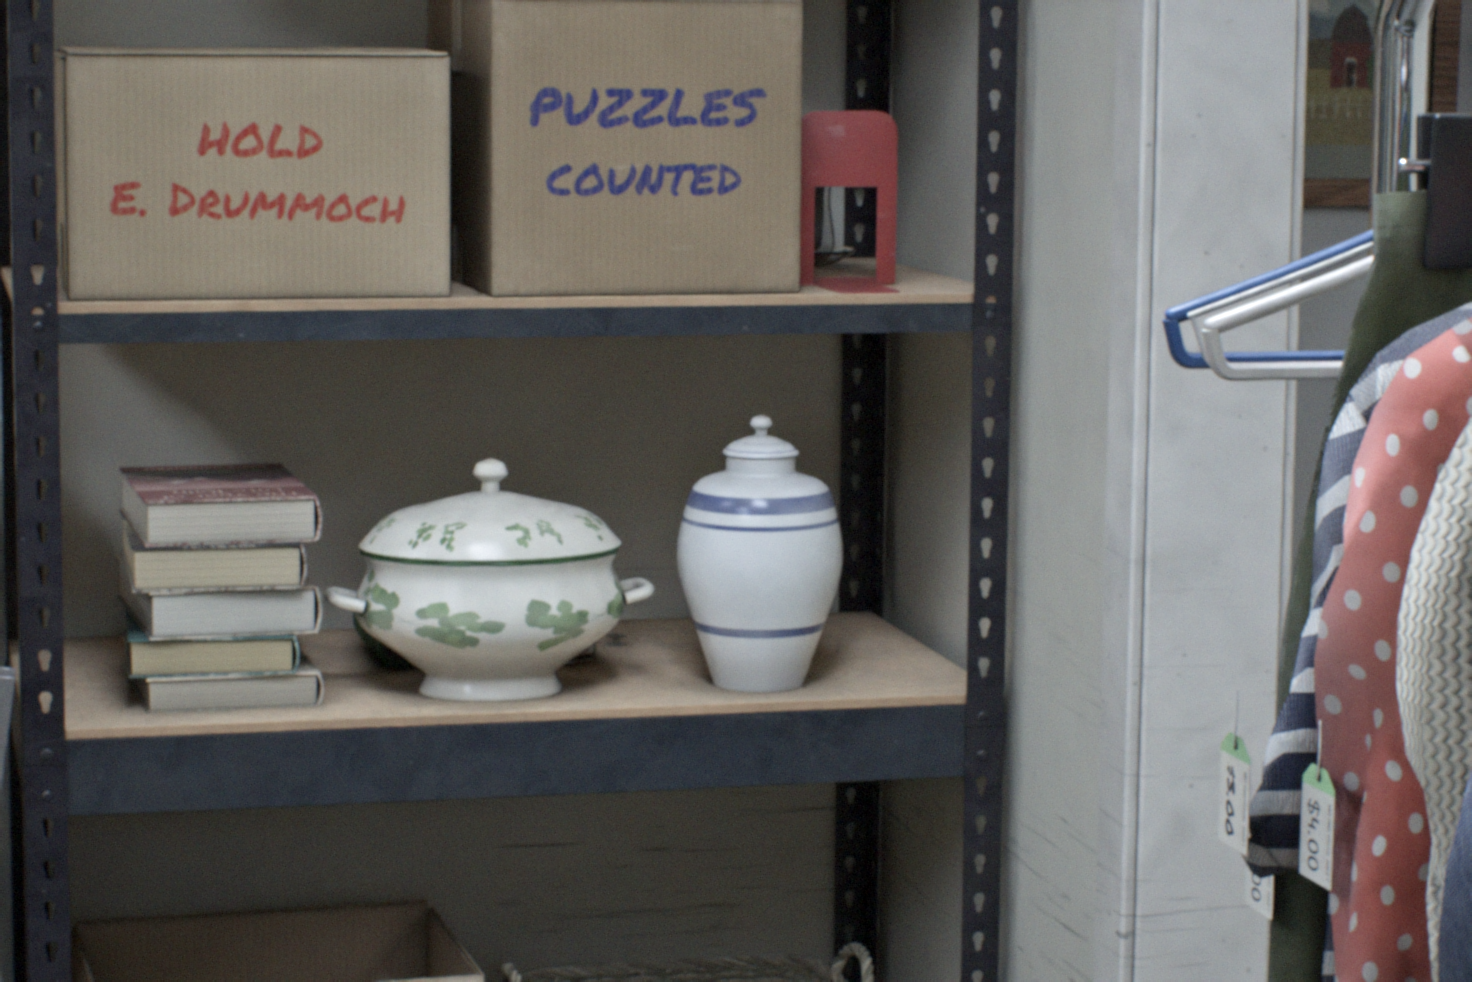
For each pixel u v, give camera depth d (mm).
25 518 3017
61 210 3179
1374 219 1362
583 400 3608
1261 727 2970
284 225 3052
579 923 3685
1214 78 2879
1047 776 3199
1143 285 2895
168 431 3509
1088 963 3099
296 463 3545
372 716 3122
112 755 3065
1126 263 2921
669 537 3650
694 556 3224
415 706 3168
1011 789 3305
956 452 3452
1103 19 3002
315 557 3563
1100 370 3032
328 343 3536
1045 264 3170
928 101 3517
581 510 3229
